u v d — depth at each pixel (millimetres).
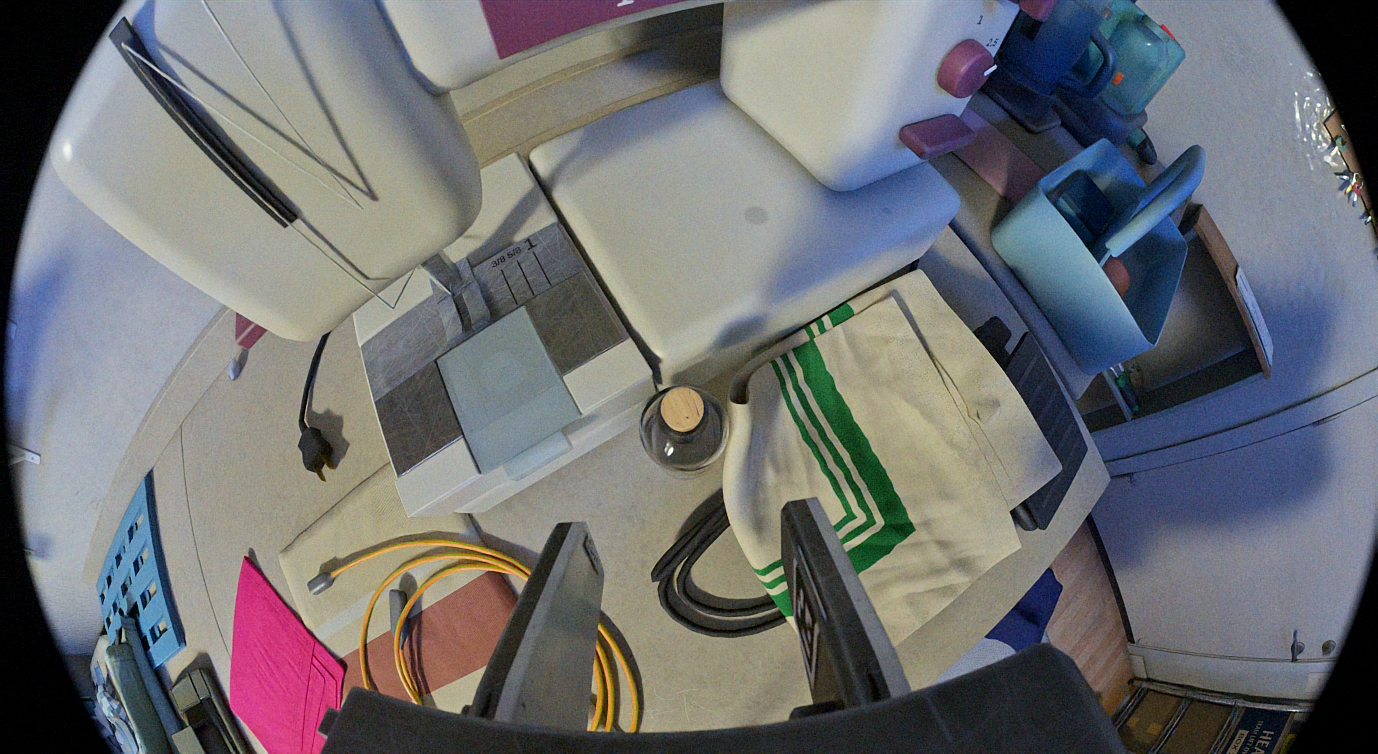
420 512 160
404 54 55
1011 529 219
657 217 199
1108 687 874
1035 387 219
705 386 261
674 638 217
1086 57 330
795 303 203
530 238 196
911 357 240
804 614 72
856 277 223
